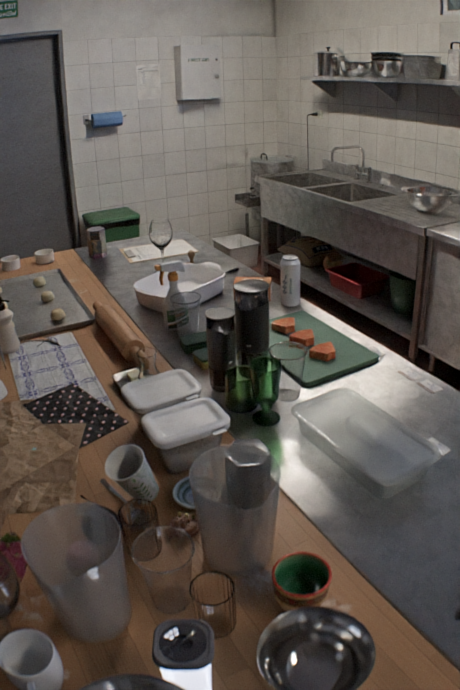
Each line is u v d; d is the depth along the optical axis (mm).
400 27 3398
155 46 4258
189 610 774
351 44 3878
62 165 4329
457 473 1046
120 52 4140
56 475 1078
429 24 3169
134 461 1015
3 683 615
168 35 4276
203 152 4784
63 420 1265
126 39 4125
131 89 4290
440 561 836
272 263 4362
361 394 1349
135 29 4130
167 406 1164
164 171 4668
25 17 3684
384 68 3343
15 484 1047
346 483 1047
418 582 799
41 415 1282
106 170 4418
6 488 1032
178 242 2601
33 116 4081
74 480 1066
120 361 1543
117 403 1341
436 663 646
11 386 1415
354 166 4158
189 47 4250
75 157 4257
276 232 5432
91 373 1479
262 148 5053
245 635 727
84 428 1235
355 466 1094
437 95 3281
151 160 4579
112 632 728
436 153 3415
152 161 4586
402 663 656
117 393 1385
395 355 1528
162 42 4274
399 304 3337
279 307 1868
